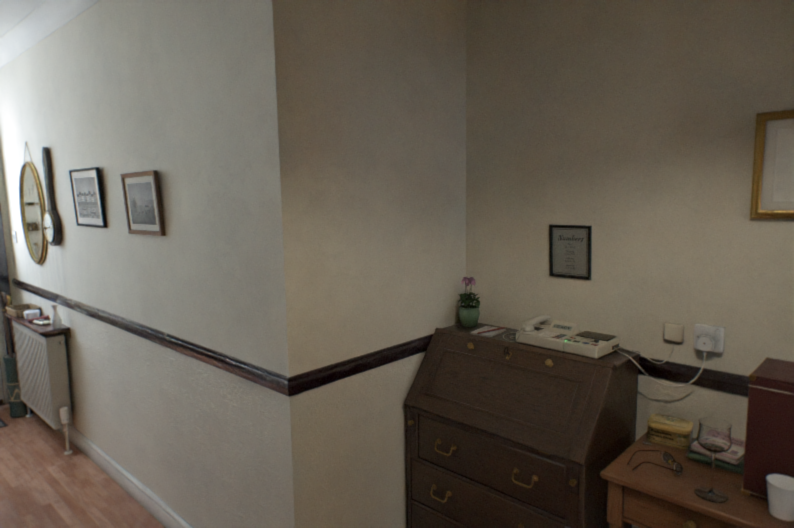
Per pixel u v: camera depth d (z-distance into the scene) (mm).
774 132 1663
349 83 1943
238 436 2138
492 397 2031
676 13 1829
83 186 2969
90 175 2872
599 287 2107
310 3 1797
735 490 1575
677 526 1572
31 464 3374
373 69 2020
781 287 1711
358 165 2005
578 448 1760
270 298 1881
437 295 2400
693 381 1904
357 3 1940
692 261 1874
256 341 1973
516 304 2369
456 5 2333
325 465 2007
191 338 2327
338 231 1961
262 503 2065
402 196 2187
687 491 1572
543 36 2155
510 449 1928
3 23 3213
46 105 3311
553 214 2205
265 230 1857
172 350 2470
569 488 1787
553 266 2222
